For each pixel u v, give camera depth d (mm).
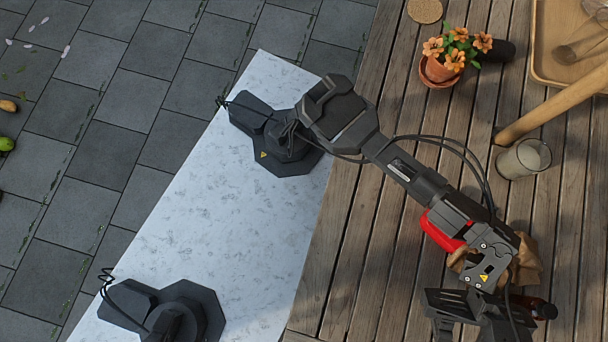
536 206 793
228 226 896
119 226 1498
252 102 932
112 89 1671
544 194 800
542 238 773
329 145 526
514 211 789
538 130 843
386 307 730
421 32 913
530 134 840
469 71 884
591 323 727
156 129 1619
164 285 856
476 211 446
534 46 866
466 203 453
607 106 863
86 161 1574
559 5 935
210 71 1704
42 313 1401
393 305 732
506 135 803
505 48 856
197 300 839
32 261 1454
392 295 737
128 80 1685
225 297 850
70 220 1502
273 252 880
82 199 1527
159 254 875
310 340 711
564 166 820
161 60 1717
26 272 1442
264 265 872
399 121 845
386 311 728
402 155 503
